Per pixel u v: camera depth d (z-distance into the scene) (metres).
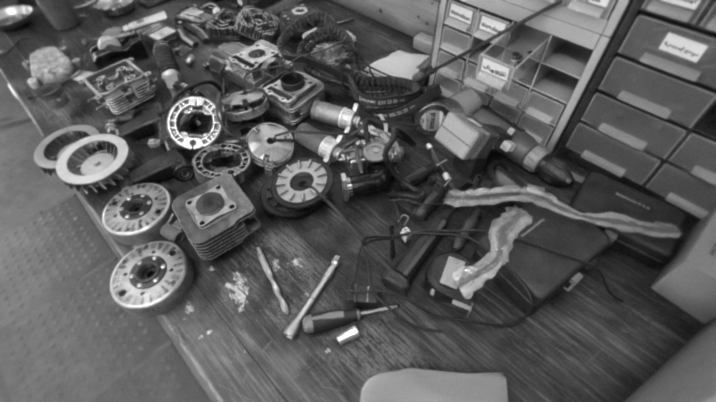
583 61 0.663
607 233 0.586
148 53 1.030
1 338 1.431
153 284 0.552
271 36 1.019
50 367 1.360
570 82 0.711
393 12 1.048
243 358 0.517
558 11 0.600
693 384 0.336
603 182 0.643
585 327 0.532
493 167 0.719
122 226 0.623
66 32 1.120
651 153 0.616
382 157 0.658
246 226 0.617
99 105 0.887
